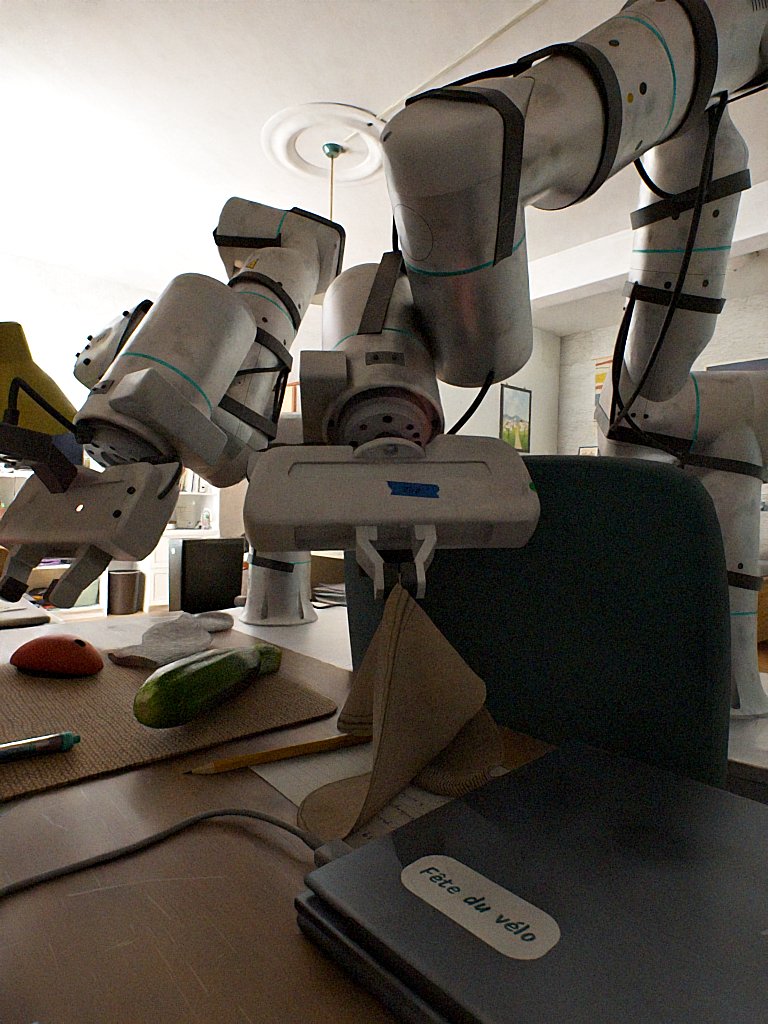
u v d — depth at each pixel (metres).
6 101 2.718
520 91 0.431
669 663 0.414
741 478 0.734
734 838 0.288
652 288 0.702
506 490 0.417
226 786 0.367
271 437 0.765
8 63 2.484
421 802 0.352
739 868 0.264
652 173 0.674
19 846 0.303
